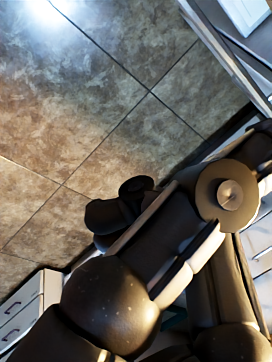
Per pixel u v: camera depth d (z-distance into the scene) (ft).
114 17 3.250
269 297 3.032
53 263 6.155
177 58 3.716
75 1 3.071
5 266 5.883
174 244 0.171
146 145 4.554
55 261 6.122
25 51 3.295
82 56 3.459
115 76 3.706
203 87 4.074
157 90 3.958
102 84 3.741
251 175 0.183
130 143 4.464
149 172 4.958
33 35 3.204
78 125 4.069
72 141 4.225
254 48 1.876
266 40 1.828
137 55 3.586
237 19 1.877
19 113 3.773
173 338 5.182
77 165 4.538
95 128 4.158
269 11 1.885
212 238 0.172
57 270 6.361
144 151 4.627
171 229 0.174
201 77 3.965
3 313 6.312
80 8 3.123
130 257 0.170
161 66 3.744
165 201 0.188
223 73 3.993
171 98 4.086
